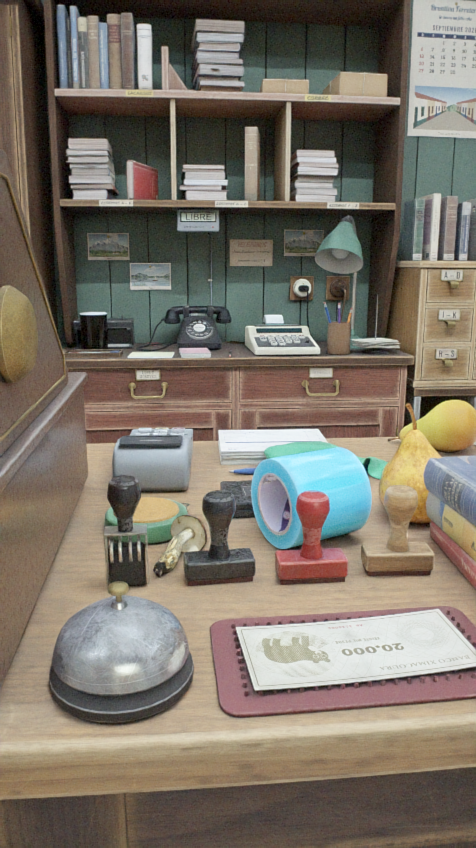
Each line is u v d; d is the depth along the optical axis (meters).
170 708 0.368
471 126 2.282
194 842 0.394
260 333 2.129
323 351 2.125
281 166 2.101
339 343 2.026
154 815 0.386
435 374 2.069
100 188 2.009
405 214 2.214
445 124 2.272
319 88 2.209
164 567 0.528
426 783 0.400
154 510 0.612
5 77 1.776
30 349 0.404
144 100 1.968
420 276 1.994
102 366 1.938
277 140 2.170
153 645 0.364
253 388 2.014
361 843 0.407
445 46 2.209
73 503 0.635
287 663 0.399
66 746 0.340
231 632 0.442
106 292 2.306
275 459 0.571
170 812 0.387
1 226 0.402
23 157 1.831
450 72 2.231
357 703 0.368
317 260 2.057
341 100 1.981
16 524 0.411
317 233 2.322
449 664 0.397
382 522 0.642
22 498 0.428
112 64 1.934
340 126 2.246
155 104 2.017
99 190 2.015
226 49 1.936
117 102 1.990
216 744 0.346
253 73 2.178
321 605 0.484
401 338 2.178
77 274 2.282
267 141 2.235
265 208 2.066
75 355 1.963
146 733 0.348
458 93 2.251
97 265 2.281
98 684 0.351
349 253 2.021
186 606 0.482
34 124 1.952
